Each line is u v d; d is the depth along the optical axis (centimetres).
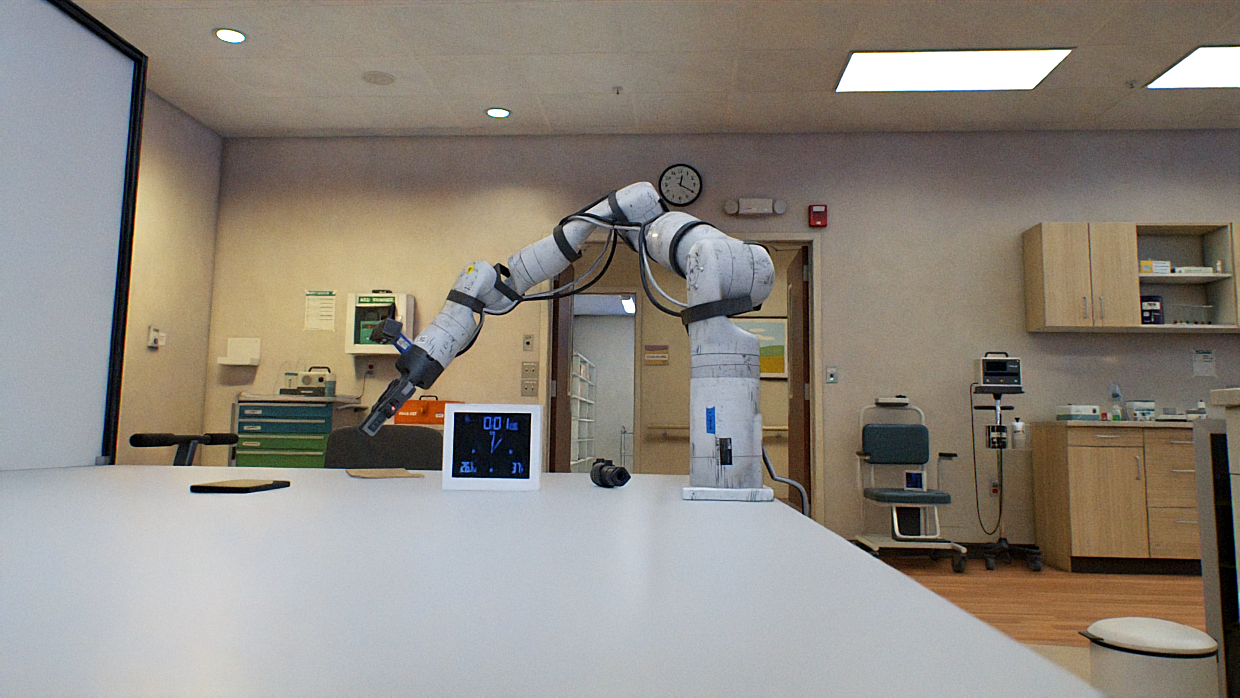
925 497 531.4
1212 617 244.6
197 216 624.8
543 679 30.8
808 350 627.4
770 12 449.8
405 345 156.4
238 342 639.2
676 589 48.7
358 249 642.0
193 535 69.3
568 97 569.0
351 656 33.5
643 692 29.4
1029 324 595.4
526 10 451.8
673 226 136.0
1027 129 614.9
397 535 71.2
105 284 184.9
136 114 192.6
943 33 470.2
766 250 121.3
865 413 602.4
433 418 589.4
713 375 115.6
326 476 154.0
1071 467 534.6
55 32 169.2
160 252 580.6
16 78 159.2
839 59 504.9
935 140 621.5
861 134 625.8
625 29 471.1
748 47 491.1
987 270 608.1
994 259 608.7
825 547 67.7
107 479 136.8
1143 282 594.3
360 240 642.7
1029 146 616.3
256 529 73.9
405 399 150.2
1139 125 603.7
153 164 572.3
